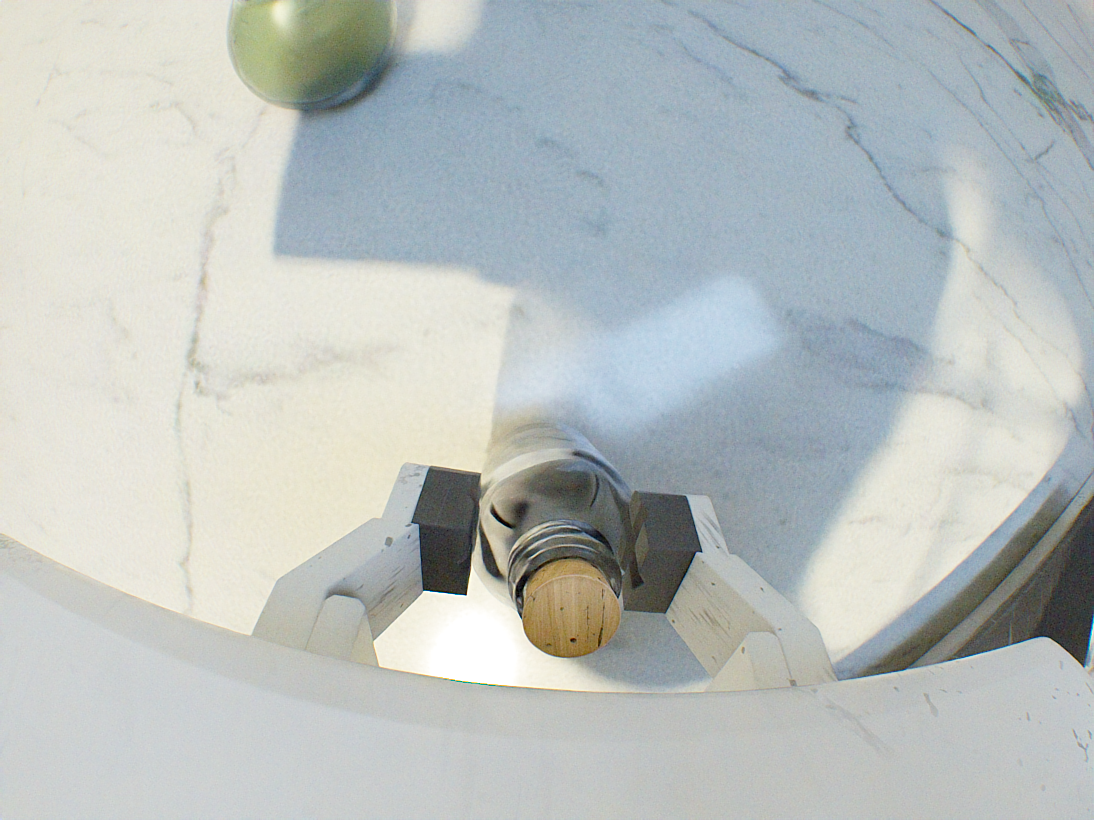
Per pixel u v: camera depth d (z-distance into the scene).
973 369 0.177
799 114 0.160
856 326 0.171
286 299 0.160
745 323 0.169
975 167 0.166
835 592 0.184
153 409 0.161
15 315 0.150
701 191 0.163
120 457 0.162
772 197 0.164
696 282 0.167
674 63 0.156
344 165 0.156
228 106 0.149
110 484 0.163
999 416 0.181
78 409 0.159
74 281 0.152
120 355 0.158
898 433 0.177
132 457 0.163
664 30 0.154
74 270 0.151
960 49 0.157
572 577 0.071
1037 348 0.178
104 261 0.152
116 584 0.168
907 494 0.181
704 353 0.170
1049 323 0.177
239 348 0.161
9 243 0.145
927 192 0.166
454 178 0.159
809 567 0.182
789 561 0.181
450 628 0.177
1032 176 0.167
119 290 0.155
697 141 0.161
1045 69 0.158
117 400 0.160
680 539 0.080
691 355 0.169
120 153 0.147
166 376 0.160
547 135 0.158
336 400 0.165
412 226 0.160
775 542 0.179
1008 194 0.168
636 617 0.180
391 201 0.158
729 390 0.172
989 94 0.161
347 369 0.164
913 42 0.157
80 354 0.156
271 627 0.053
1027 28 0.154
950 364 0.176
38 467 0.160
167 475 0.165
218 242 0.156
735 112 0.160
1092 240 0.174
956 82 0.160
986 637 0.155
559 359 0.167
